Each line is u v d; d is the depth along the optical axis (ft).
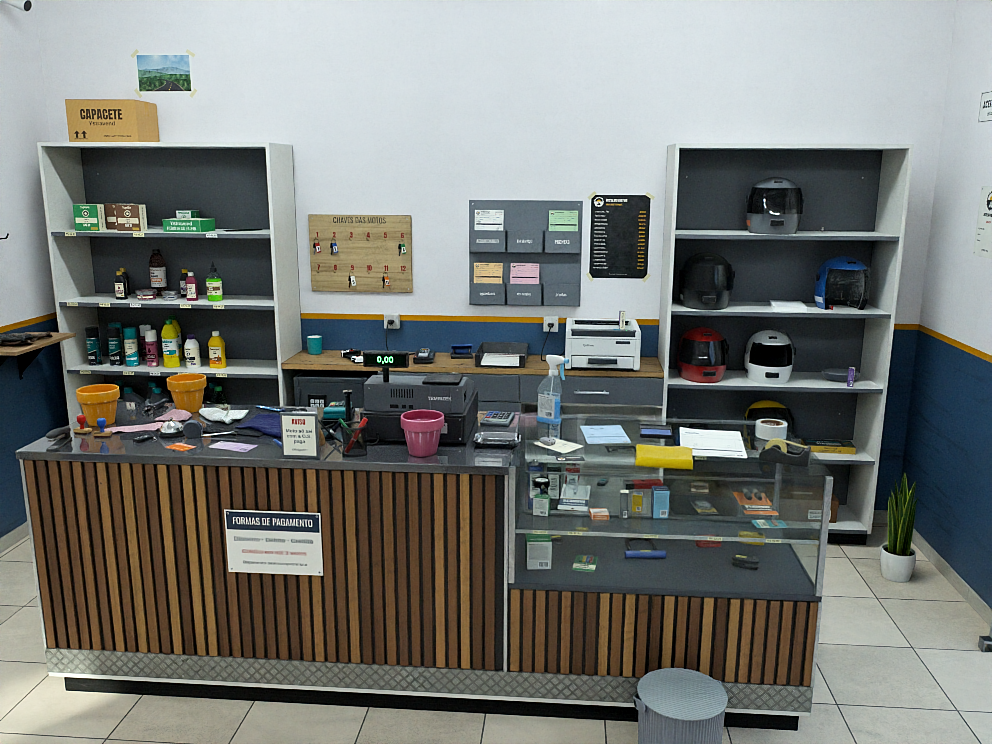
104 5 14.161
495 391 13.855
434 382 9.411
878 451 13.624
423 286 14.787
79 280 14.770
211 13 14.050
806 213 13.970
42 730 9.358
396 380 9.621
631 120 13.891
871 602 12.256
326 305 15.004
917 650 11.022
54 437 9.163
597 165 14.094
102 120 13.610
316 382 14.192
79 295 14.781
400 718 9.595
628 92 13.798
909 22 13.231
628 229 14.278
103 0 14.144
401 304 14.890
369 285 14.807
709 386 13.617
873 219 13.906
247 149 14.477
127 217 14.099
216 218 14.788
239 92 14.300
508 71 13.875
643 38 13.596
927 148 13.620
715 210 14.076
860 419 14.400
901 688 10.203
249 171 14.558
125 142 13.493
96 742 9.166
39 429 14.646
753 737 9.300
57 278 14.136
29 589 12.516
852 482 14.728
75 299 14.481
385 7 13.808
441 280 14.738
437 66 13.948
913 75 13.396
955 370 12.859
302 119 14.316
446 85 14.003
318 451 8.972
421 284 14.782
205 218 14.299
